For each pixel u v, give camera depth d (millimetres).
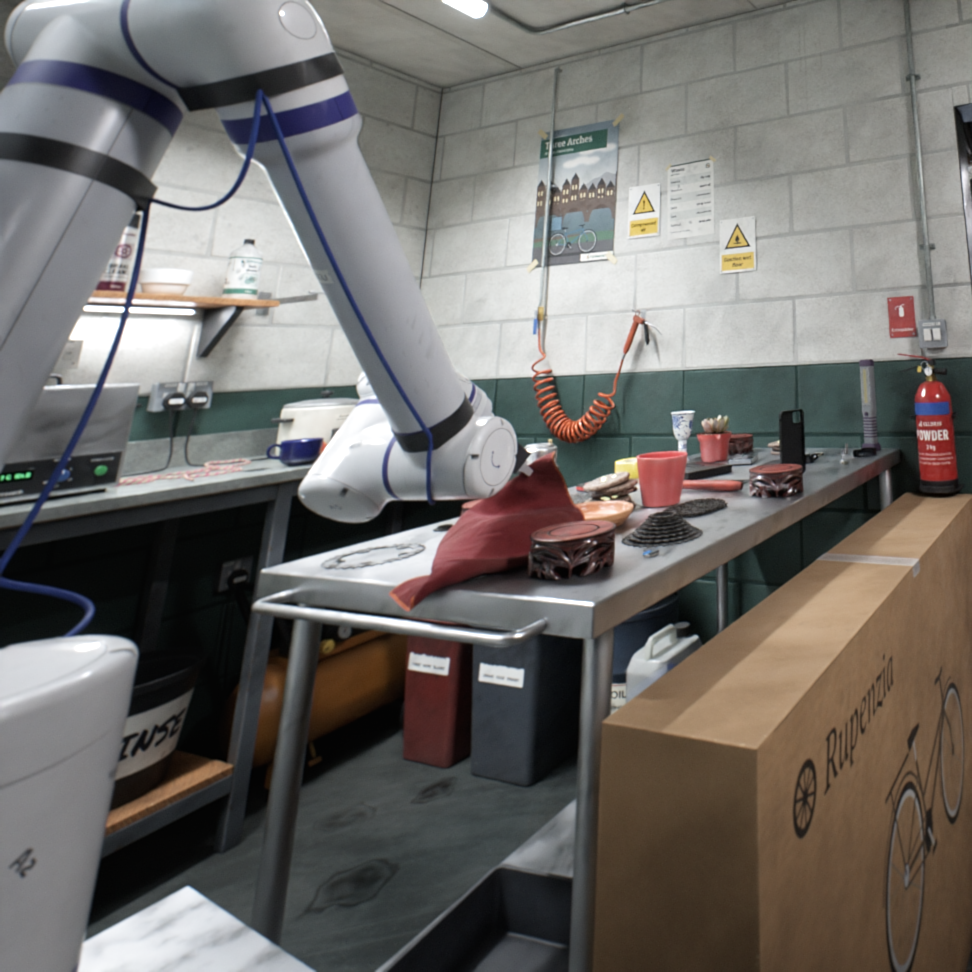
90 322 2015
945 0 2378
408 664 2127
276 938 958
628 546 1082
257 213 2461
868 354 2192
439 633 829
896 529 1587
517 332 2754
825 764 853
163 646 2066
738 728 754
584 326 2637
